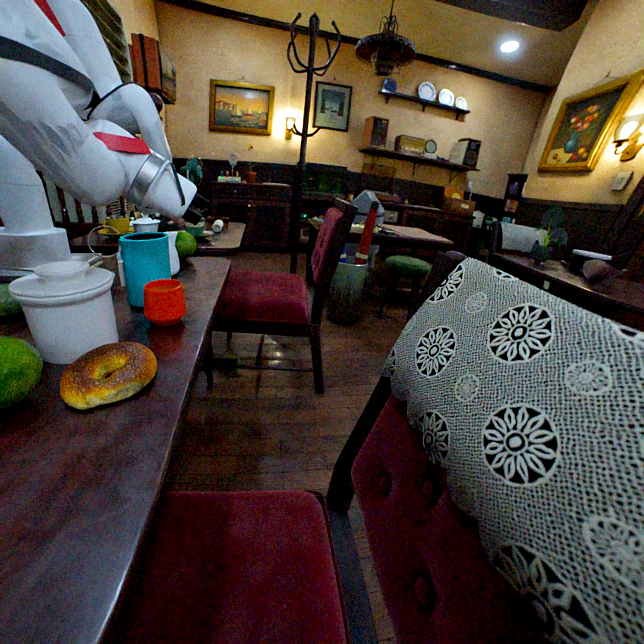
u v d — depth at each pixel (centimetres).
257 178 357.2
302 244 401.8
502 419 19.7
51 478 20.4
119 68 158.7
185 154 330.6
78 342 32.5
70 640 13.8
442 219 370.3
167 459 23.8
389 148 366.9
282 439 106.2
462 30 267.8
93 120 32.1
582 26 256.0
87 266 33.4
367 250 188.8
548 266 141.1
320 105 331.4
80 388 26.6
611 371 15.8
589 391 15.5
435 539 21.9
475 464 19.6
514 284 24.4
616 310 197.9
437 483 25.4
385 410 35.6
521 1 218.0
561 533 13.9
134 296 47.7
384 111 346.0
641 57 194.0
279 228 346.9
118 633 15.2
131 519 18.5
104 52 46.8
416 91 340.5
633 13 201.7
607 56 210.4
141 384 30.0
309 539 39.1
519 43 279.2
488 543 17.0
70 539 17.1
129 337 40.3
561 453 15.5
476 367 23.1
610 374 15.1
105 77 46.8
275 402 124.3
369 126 330.2
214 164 341.2
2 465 21.0
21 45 23.6
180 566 33.5
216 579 32.8
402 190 392.6
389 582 25.7
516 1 217.3
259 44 294.8
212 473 89.0
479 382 22.1
